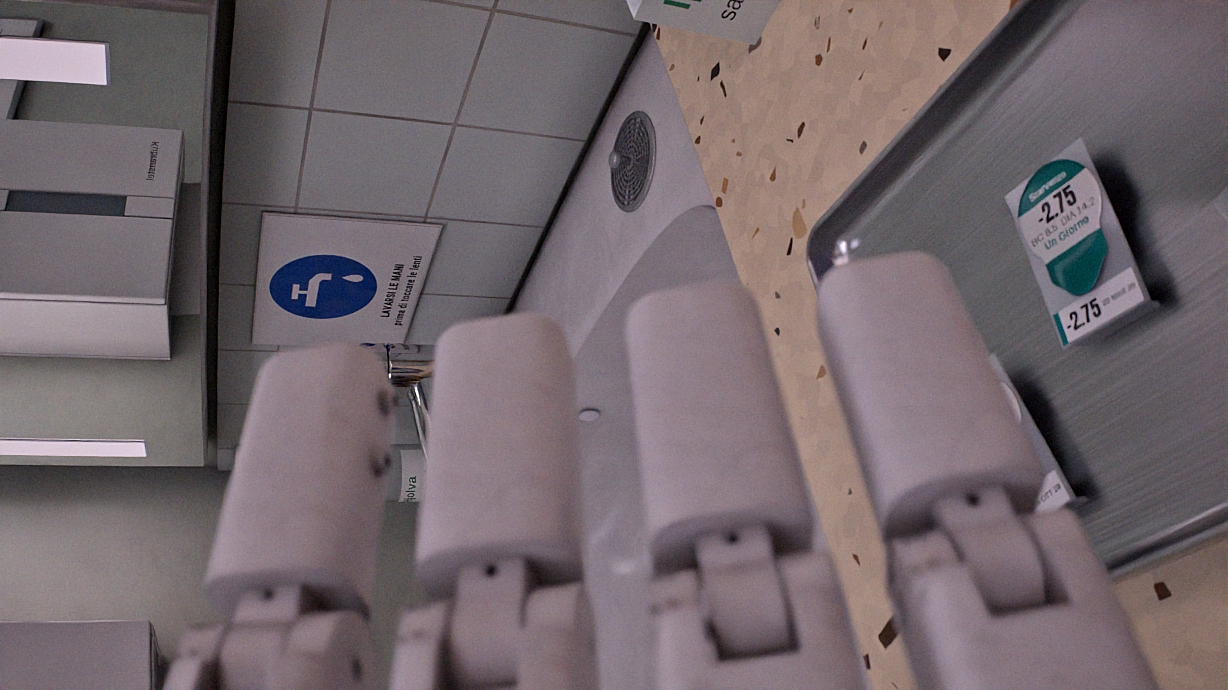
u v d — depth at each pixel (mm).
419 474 888
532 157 654
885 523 73
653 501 73
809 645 60
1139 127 207
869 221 305
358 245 693
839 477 324
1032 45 237
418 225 689
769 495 70
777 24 366
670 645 62
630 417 774
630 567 887
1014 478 70
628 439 806
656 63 560
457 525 73
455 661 66
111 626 729
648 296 89
